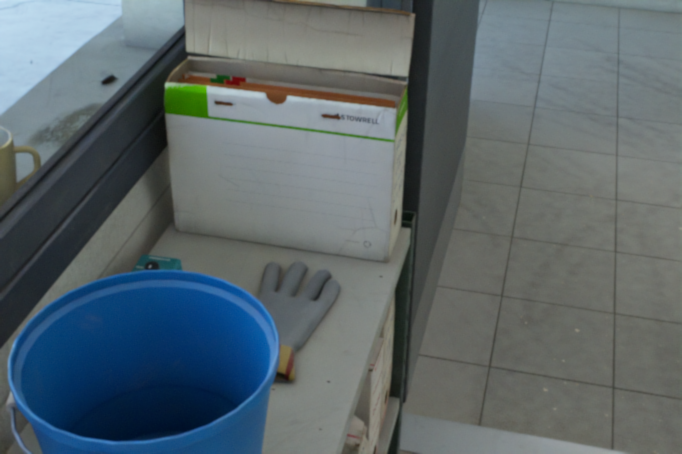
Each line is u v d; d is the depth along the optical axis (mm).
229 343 1054
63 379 1024
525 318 2649
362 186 1420
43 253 1199
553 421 2325
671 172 3322
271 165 1439
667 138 3526
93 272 1387
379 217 1441
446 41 2112
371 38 1404
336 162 1410
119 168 1380
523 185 3235
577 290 2758
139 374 1092
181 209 1519
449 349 2537
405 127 1452
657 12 4567
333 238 1481
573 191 3208
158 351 1085
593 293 2748
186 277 1048
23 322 1211
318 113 1374
